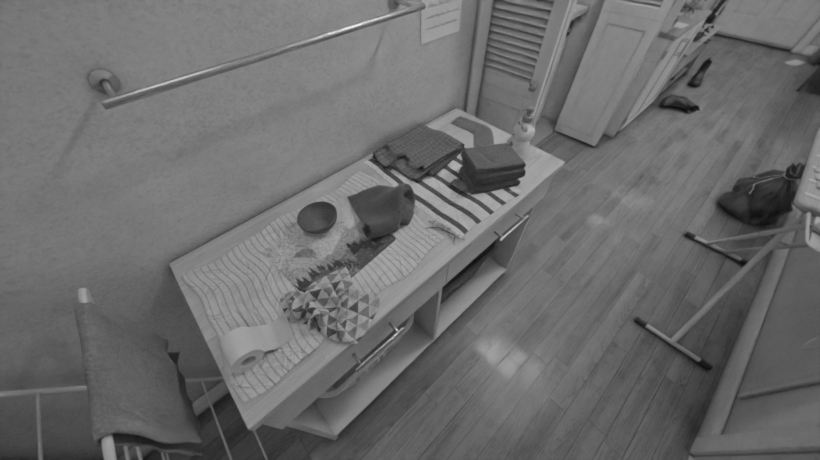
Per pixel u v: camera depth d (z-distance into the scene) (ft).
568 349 4.950
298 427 2.913
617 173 7.667
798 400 3.327
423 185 3.427
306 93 2.804
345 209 3.199
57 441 3.115
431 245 2.887
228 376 2.179
